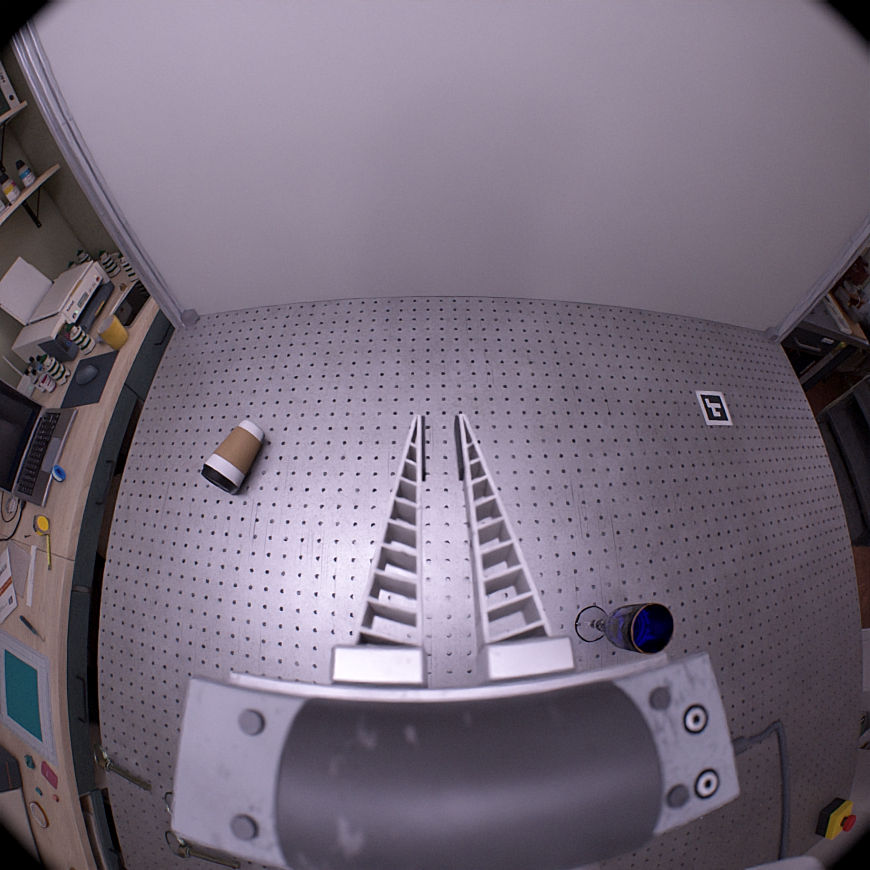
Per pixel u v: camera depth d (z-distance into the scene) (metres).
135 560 0.444
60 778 0.302
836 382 1.824
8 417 0.616
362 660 0.085
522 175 0.441
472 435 0.156
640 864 0.236
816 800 0.201
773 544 0.461
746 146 0.310
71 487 0.664
